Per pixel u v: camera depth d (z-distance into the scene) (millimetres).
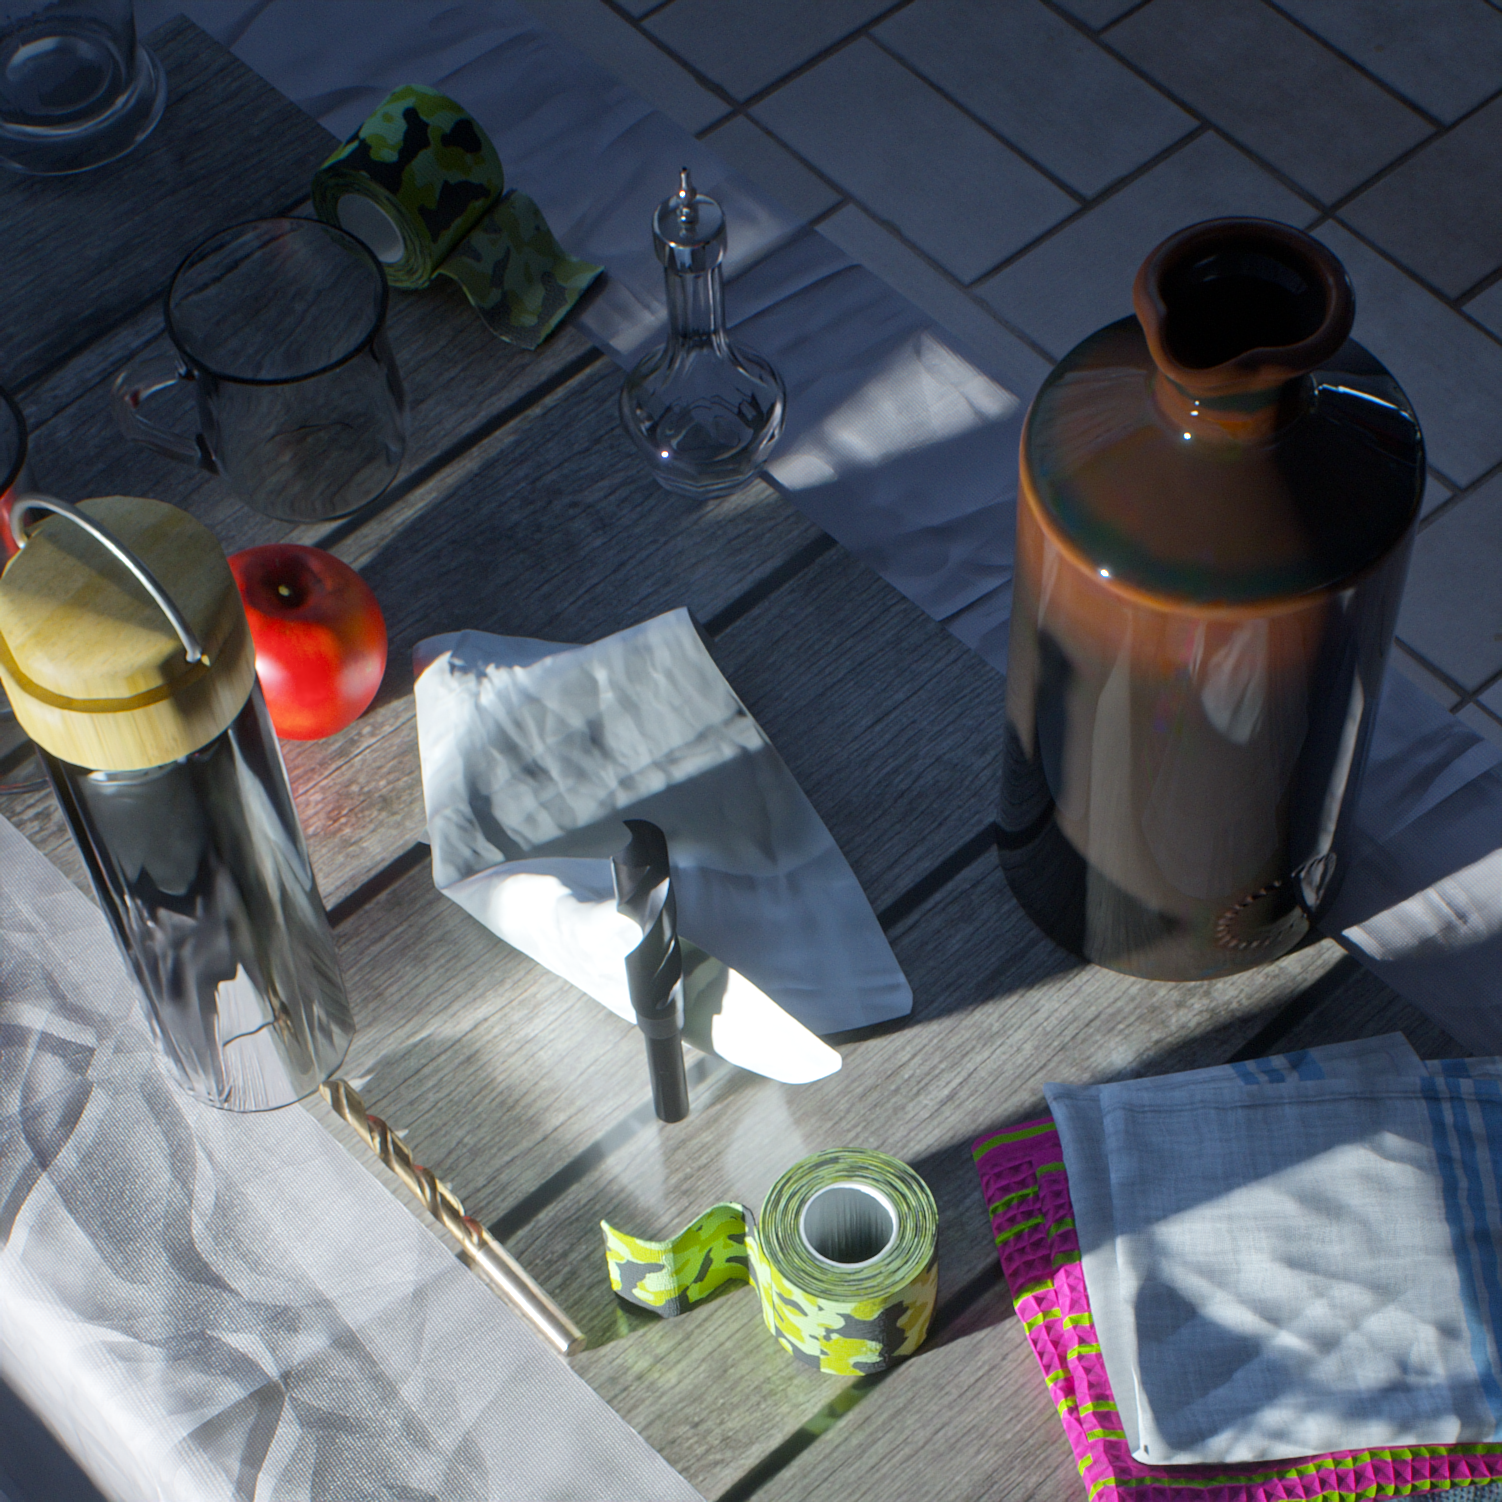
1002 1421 973
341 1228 1007
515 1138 1020
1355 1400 943
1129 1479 930
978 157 2289
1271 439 870
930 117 2308
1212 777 943
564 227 1205
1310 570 875
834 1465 966
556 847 1063
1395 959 1050
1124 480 879
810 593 1122
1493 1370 953
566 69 1239
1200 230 856
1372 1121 995
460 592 1123
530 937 1008
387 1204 1011
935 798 1080
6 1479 1369
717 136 2301
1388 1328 961
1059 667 931
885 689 1102
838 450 1153
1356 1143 991
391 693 1103
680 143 1220
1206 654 892
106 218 1209
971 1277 996
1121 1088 1018
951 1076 1030
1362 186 2275
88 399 1167
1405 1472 934
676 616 1031
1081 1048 1034
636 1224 1005
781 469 1149
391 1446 970
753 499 1142
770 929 1043
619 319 1183
